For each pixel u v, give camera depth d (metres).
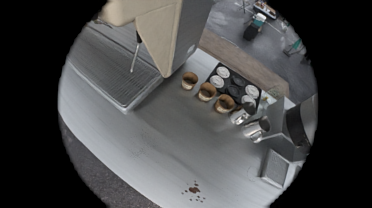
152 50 0.299
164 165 0.413
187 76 0.597
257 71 0.817
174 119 0.503
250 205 0.403
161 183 0.383
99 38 0.500
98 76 0.448
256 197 0.423
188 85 0.547
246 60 0.848
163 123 0.484
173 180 0.397
